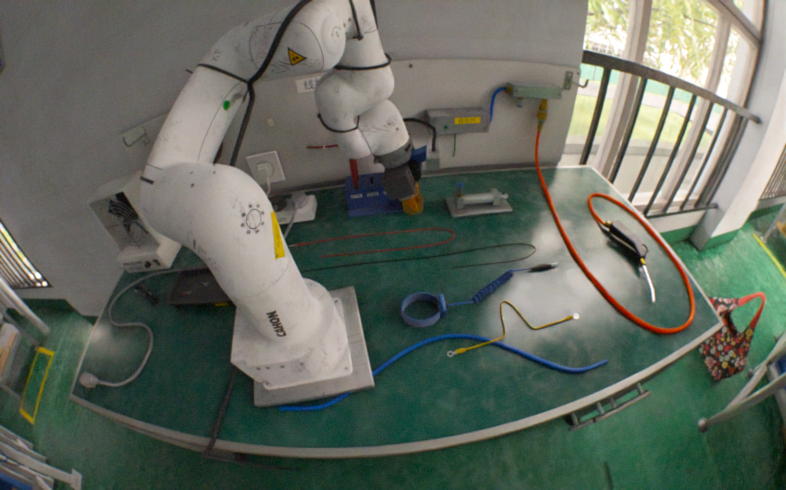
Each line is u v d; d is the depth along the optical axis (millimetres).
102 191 389
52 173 462
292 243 551
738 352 619
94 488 420
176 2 331
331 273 488
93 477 463
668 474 526
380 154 482
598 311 388
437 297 416
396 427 298
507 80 559
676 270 422
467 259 494
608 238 508
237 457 756
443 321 407
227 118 276
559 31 482
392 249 521
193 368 347
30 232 561
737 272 1145
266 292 234
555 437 796
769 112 559
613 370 312
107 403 266
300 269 498
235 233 184
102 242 710
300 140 611
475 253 504
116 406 268
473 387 329
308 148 628
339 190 682
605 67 601
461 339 383
